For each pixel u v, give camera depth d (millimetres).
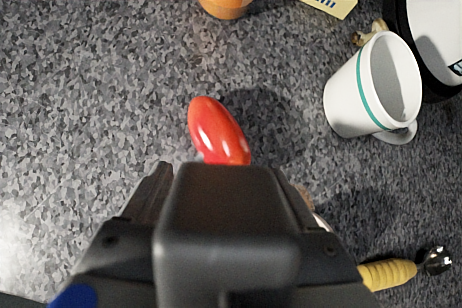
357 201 256
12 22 190
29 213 182
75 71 200
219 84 230
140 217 80
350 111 209
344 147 257
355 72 191
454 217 296
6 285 173
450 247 290
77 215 192
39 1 197
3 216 177
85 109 200
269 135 238
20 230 179
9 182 180
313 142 248
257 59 242
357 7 282
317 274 52
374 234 259
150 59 217
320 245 62
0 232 175
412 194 279
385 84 224
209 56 230
